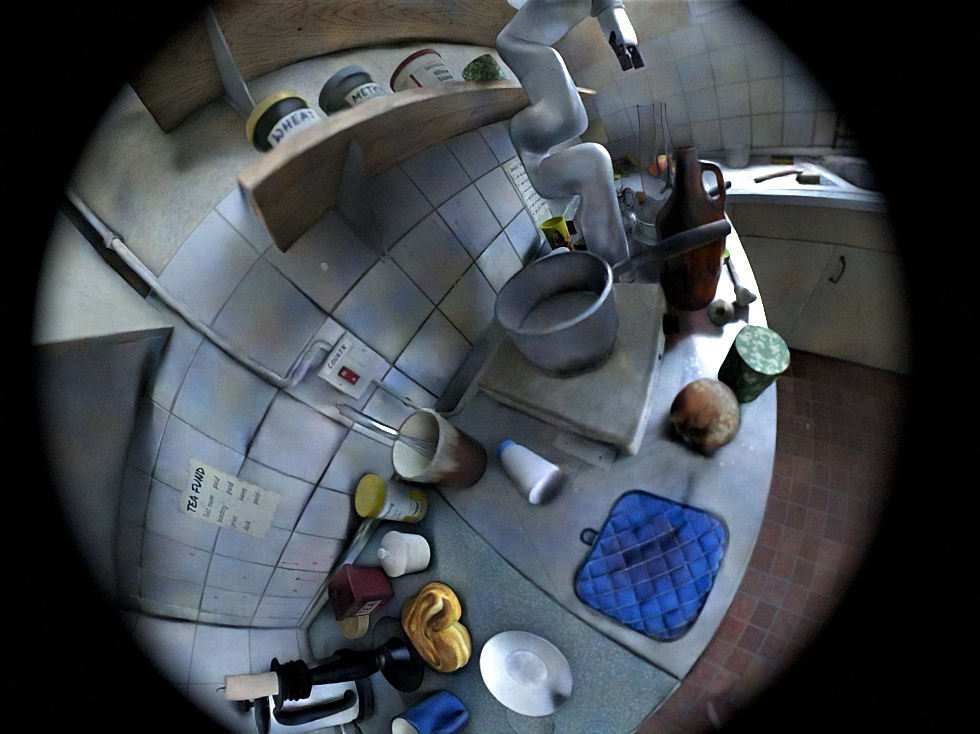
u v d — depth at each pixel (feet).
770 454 0.315
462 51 0.838
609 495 0.715
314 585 0.953
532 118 0.715
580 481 0.833
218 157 0.329
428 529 1.093
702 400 0.535
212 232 0.452
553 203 2.126
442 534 1.027
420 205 1.159
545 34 0.322
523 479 0.826
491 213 1.549
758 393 0.413
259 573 0.655
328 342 0.995
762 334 0.389
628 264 0.697
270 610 0.625
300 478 0.942
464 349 1.635
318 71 0.410
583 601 0.460
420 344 1.384
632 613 0.328
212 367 0.576
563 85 0.495
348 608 0.623
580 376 0.919
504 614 0.572
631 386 0.737
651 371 0.722
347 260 0.970
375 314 1.147
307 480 0.973
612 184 0.844
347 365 0.993
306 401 0.951
